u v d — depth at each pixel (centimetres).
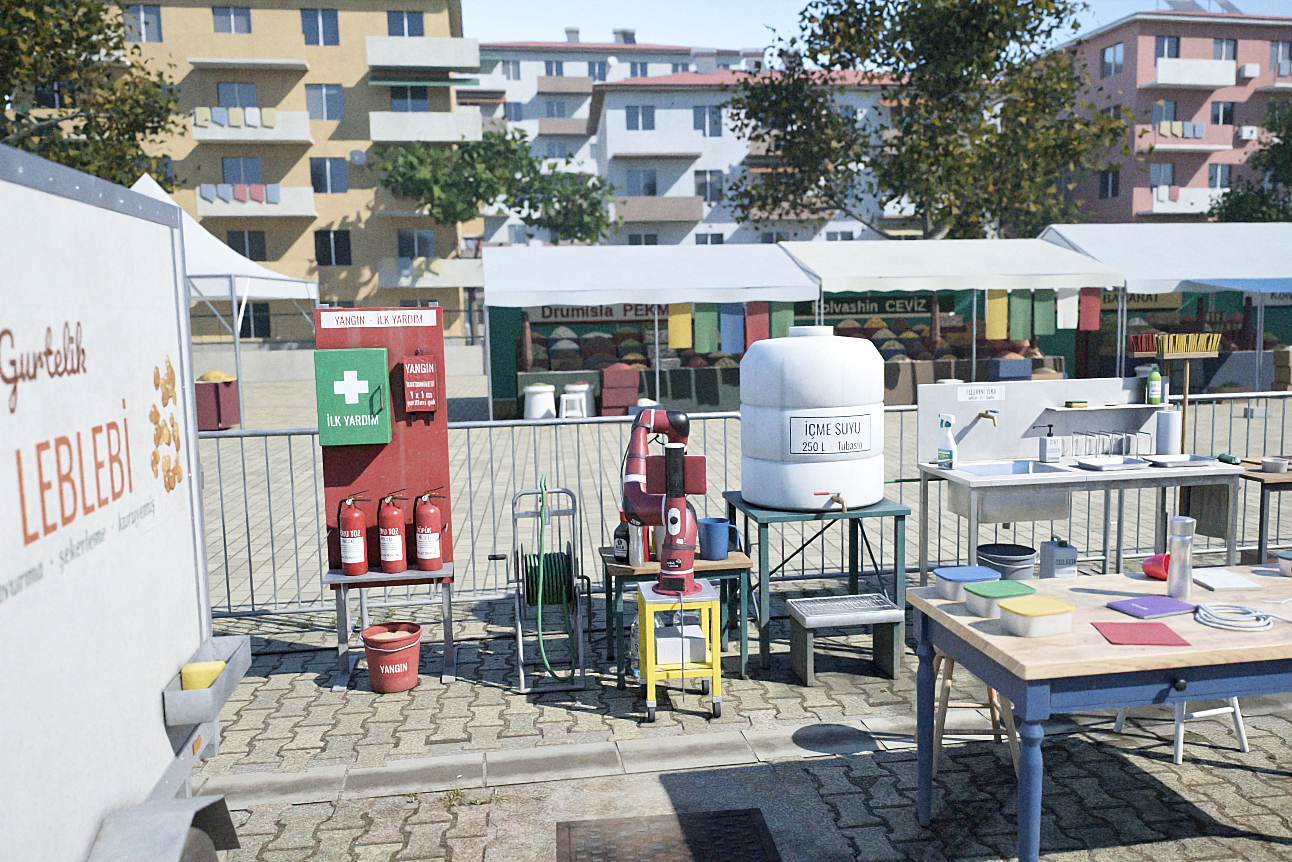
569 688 464.8
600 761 393.2
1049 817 342.1
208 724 307.4
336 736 420.2
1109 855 318.0
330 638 548.4
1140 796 355.3
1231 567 351.7
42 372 202.4
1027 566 508.8
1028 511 498.8
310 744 412.9
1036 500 498.9
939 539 608.2
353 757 401.4
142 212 265.7
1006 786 364.7
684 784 371.4
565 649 522.8
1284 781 364.1
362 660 512.1
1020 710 267.8
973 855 320.3
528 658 510.3
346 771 389.2
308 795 369.8
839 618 461.0
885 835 333.4
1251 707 431.8
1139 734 406.2
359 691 470.1
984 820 341.1
